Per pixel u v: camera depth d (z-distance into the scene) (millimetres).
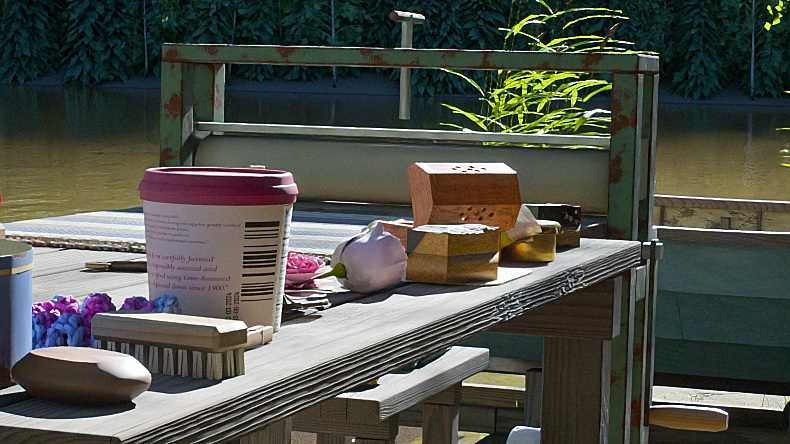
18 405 1003
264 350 1232
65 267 1725
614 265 2062
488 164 1808
